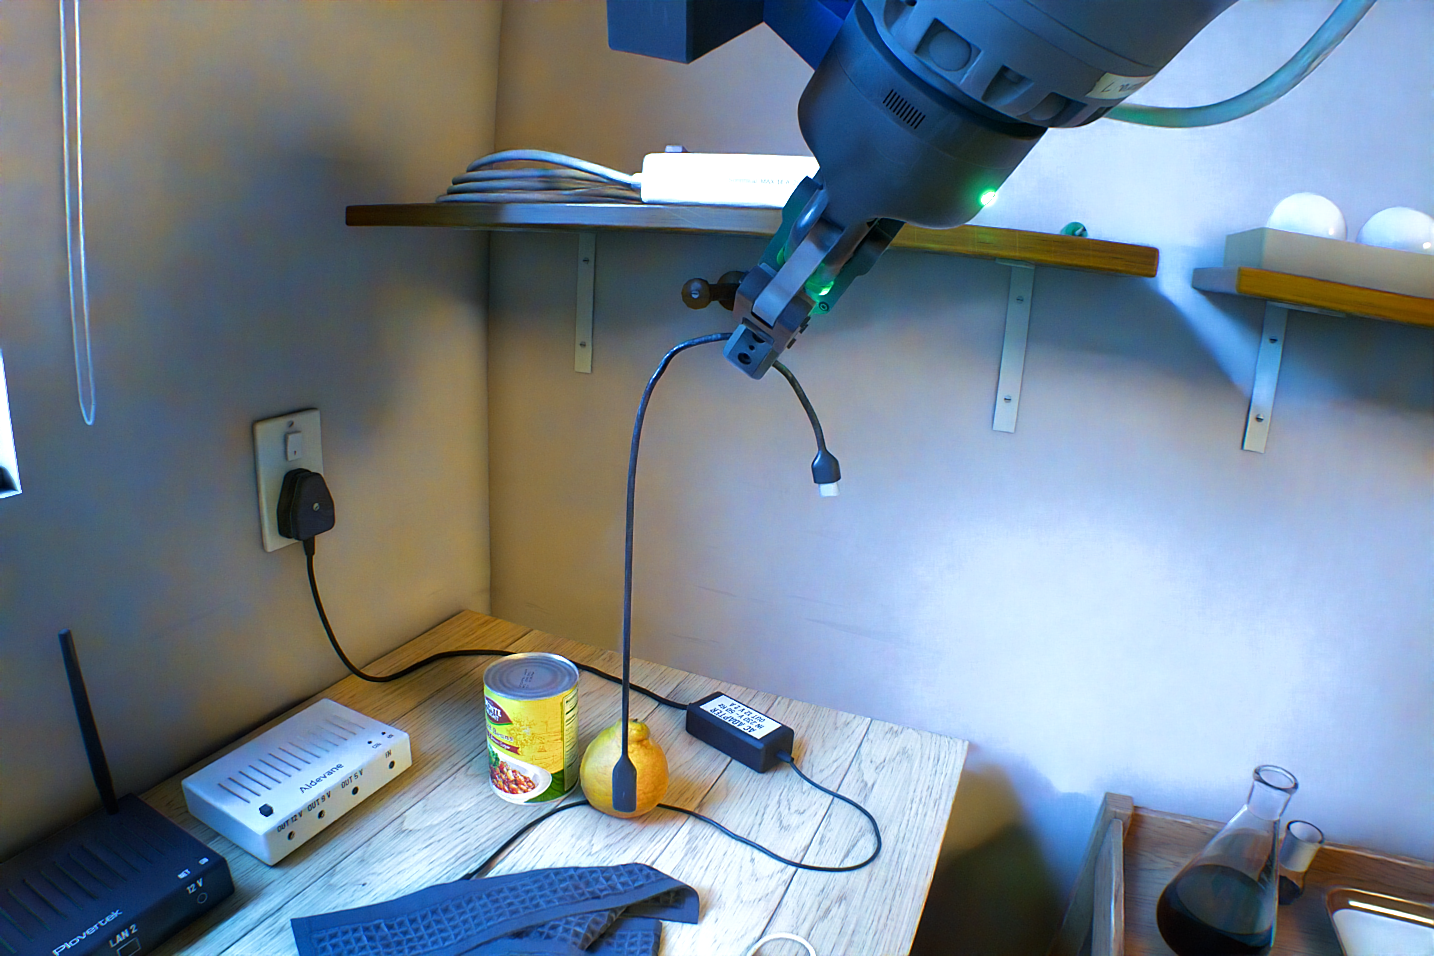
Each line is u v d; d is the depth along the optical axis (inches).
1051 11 7.02
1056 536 29.22
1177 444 26.66
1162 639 28.35
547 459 37.40
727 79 29.95
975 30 7.56
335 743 24.99
